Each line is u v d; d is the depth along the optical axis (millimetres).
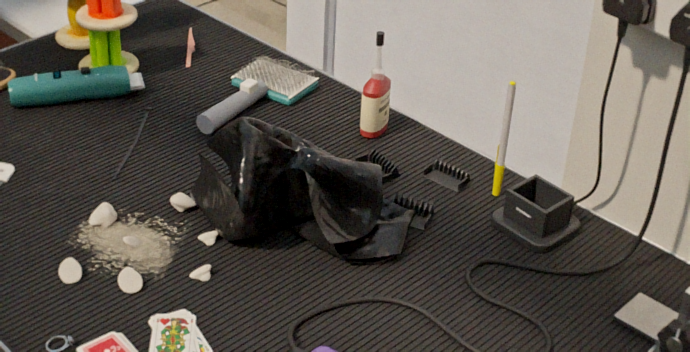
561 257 1102
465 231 1134
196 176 1198
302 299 1027
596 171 1152
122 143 1247
